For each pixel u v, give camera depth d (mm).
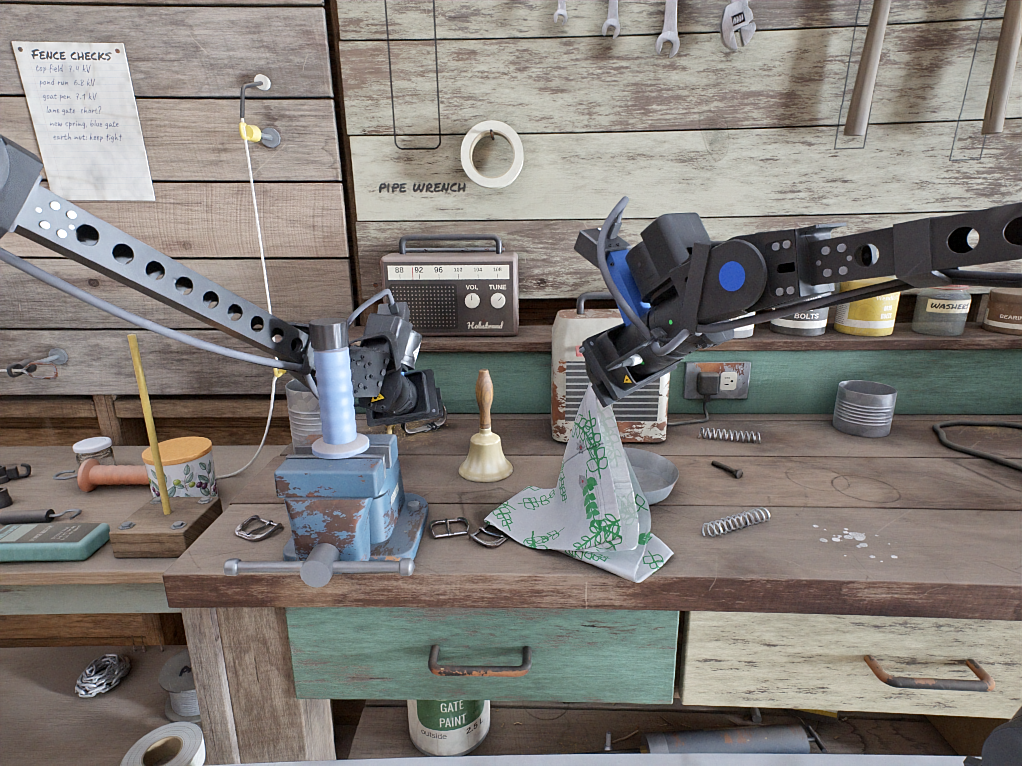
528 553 693
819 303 458
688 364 1090
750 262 460
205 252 1182
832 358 1086
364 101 1092
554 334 962
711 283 492
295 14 1056
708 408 1122
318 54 1073
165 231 1173
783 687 723
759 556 685
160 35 1073
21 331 1242
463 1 1041
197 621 927
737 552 693
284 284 1196
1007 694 714
